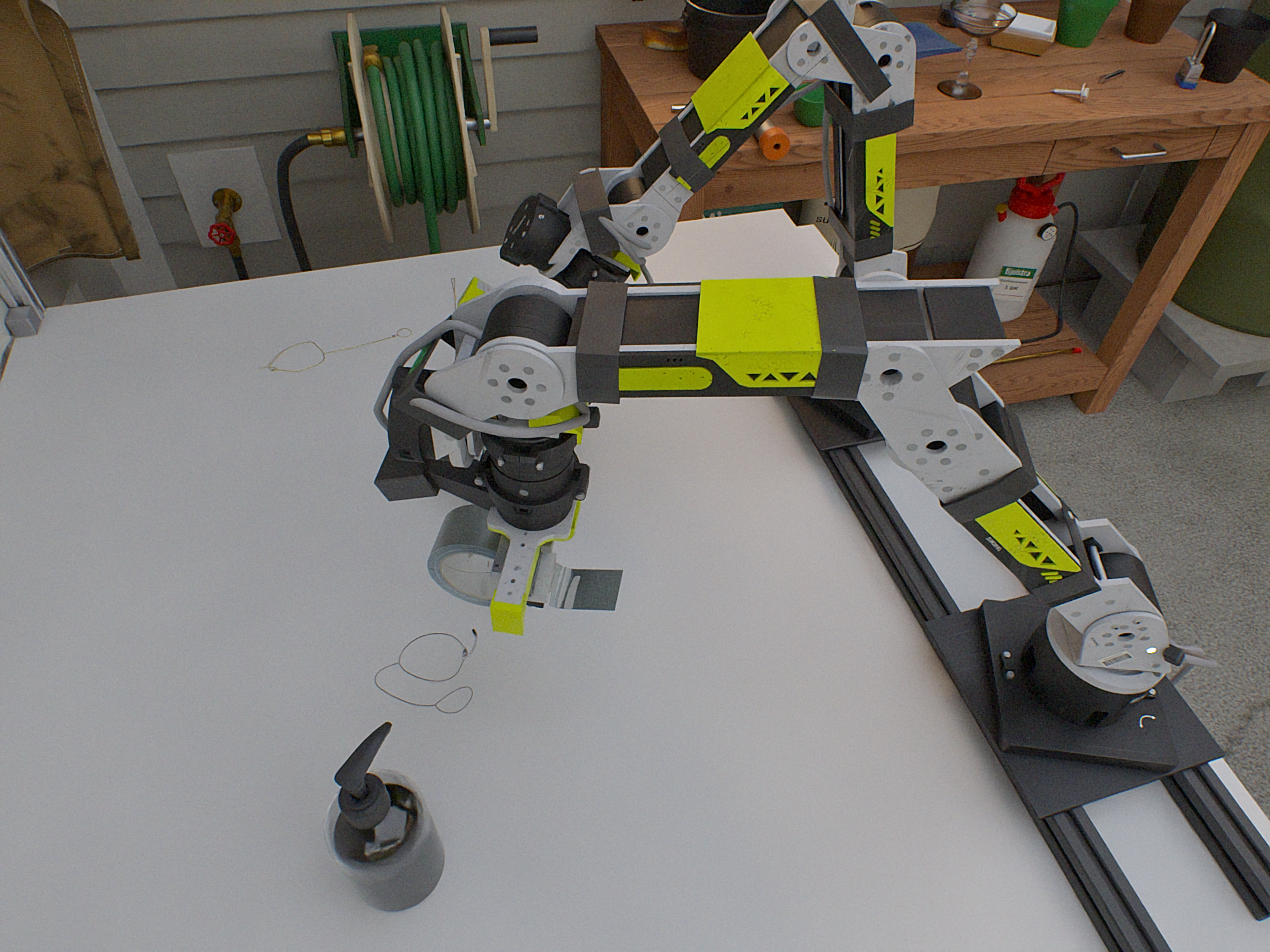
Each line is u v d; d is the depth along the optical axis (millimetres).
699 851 666
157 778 690
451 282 1169
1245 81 1658
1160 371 2254
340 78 1557
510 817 679
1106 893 624
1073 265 2616
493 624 576
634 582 840
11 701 730
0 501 881
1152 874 663
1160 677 651
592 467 943
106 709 729
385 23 1637
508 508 578
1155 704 709
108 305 1113
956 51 1690
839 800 697
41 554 837
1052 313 2267
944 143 1465
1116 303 2367
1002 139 1490
